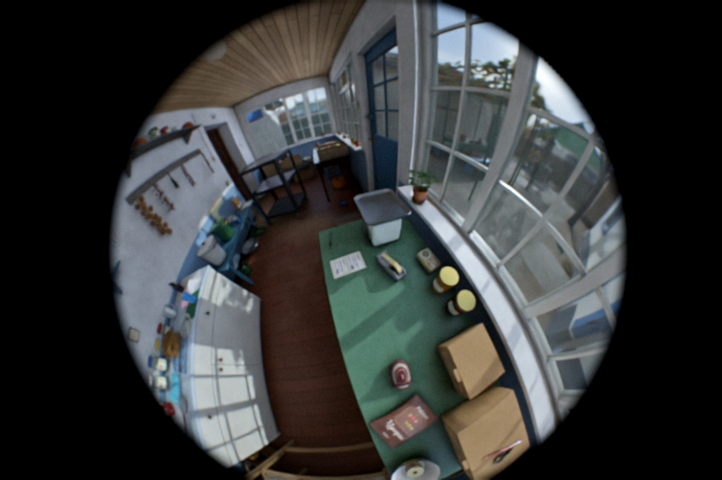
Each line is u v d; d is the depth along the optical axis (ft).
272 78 3.433
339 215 6.983
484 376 0.902
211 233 3.965
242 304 3.355
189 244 2.755
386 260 2.275
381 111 3.091
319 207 7.598
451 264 2.415
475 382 0.891
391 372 1.288
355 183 8.917
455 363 1.074
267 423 1.641
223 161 5.599
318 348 3.546
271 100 5.574
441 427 0.815
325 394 2.707
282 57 1.962
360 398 1.193
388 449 0.711
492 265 1.597
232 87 2.298
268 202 8.939
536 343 0.848
